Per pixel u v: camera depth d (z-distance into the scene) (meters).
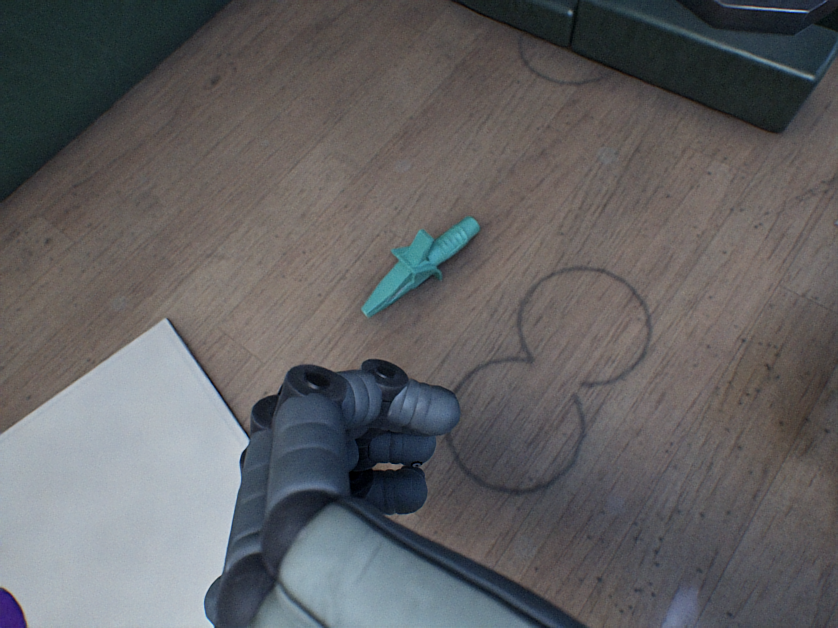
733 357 0.302
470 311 0.330
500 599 0.079
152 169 0.403
